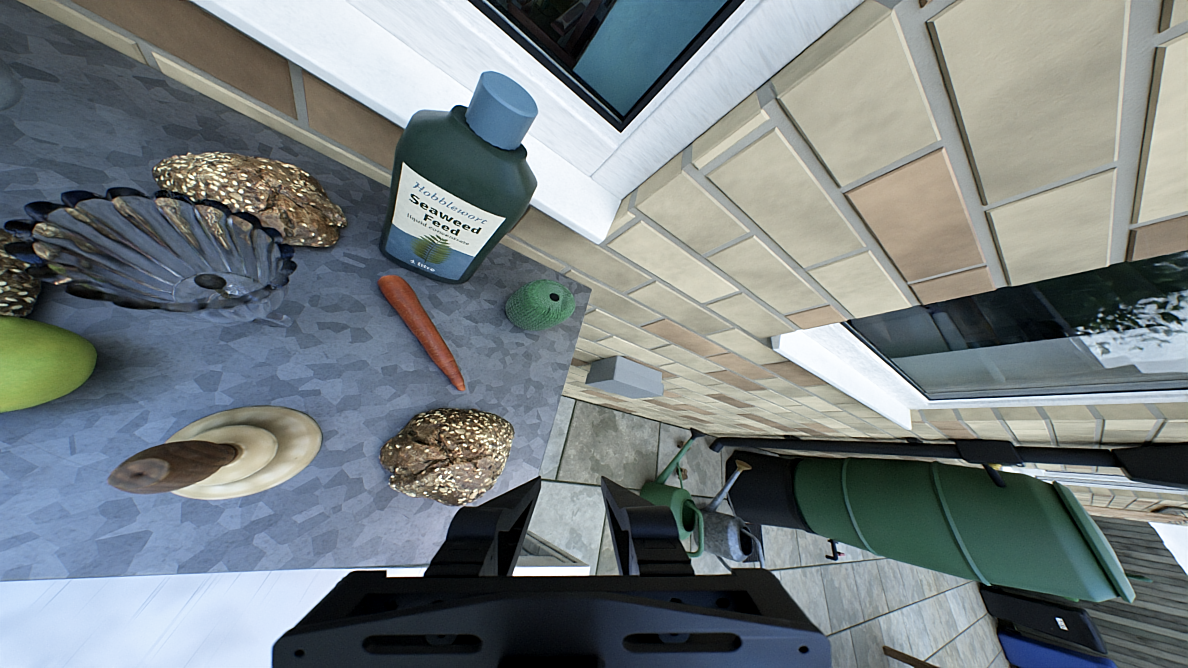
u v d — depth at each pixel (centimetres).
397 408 28.6
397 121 25.7
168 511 19.4
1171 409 68.7
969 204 28.6
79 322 20.0
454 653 8.1
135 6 23.1
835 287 42.2
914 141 24.1
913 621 277.7
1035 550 103.3
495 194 22.1
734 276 43.1
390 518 25.6
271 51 24.8
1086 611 394.7
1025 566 104.8
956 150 24.5
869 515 134.9
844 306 46.0
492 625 8.1
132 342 20.9
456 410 29.8
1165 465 81.1
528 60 27.0
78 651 23.4
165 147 25.6
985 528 111.5
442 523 27.5
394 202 24.9
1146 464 83.2
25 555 16.3
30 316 19.0
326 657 8.1
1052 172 24.8
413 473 25.9
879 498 134.8
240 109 29.8
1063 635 382.2
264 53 24.9
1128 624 382.2
